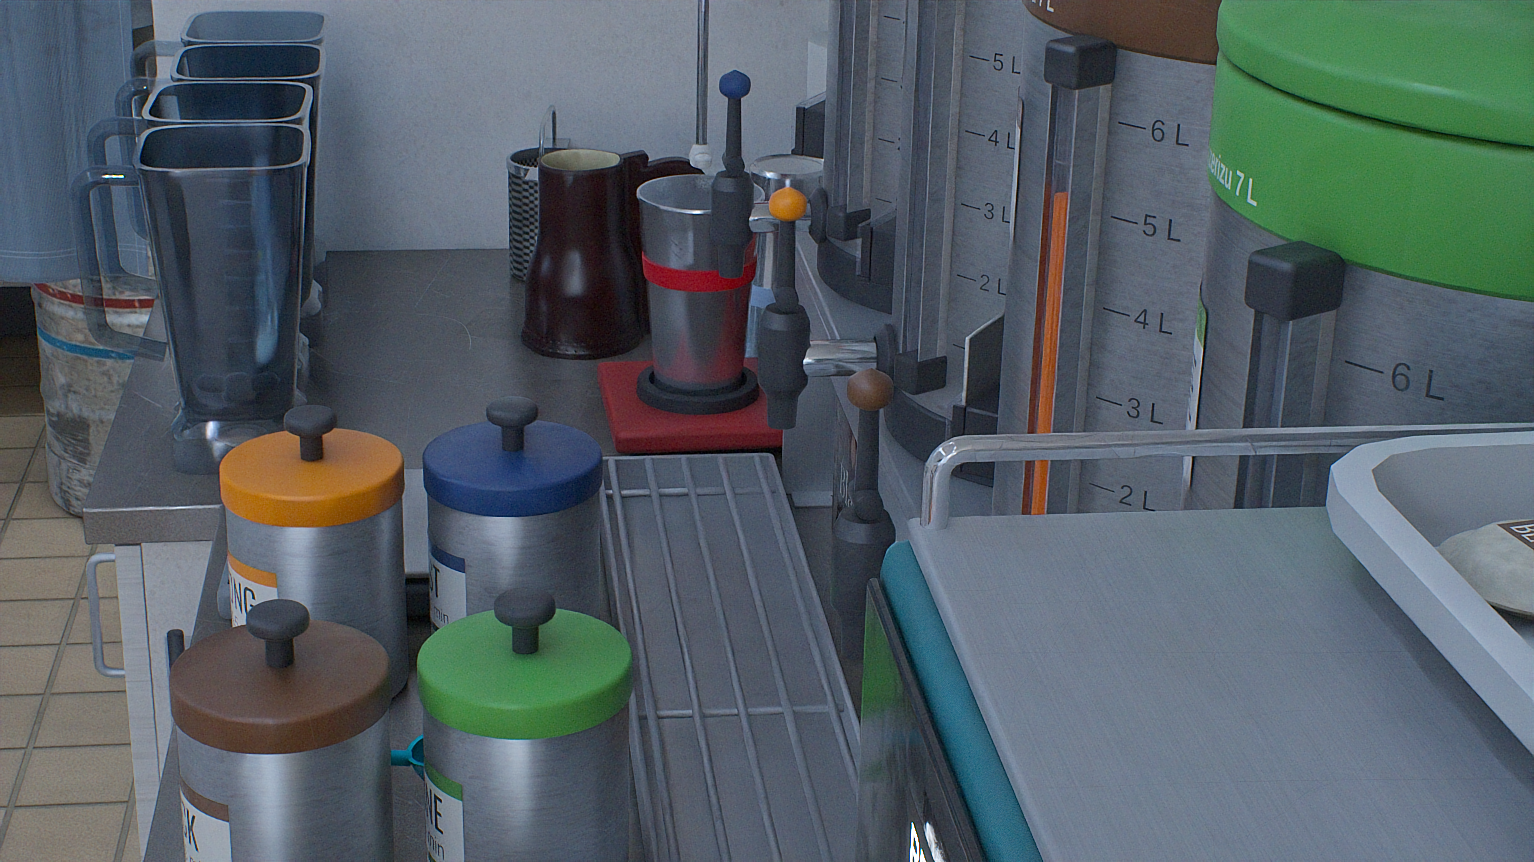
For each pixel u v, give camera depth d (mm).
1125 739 490
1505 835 460
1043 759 482
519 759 1210
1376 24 694
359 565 1456
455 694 1206
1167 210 956
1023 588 555
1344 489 548
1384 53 682
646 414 1893
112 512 1776
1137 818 462
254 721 1177
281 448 1485
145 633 1823
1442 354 688
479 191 2352
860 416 1060
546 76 2317
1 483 4056
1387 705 507
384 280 2273
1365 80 677
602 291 2074
